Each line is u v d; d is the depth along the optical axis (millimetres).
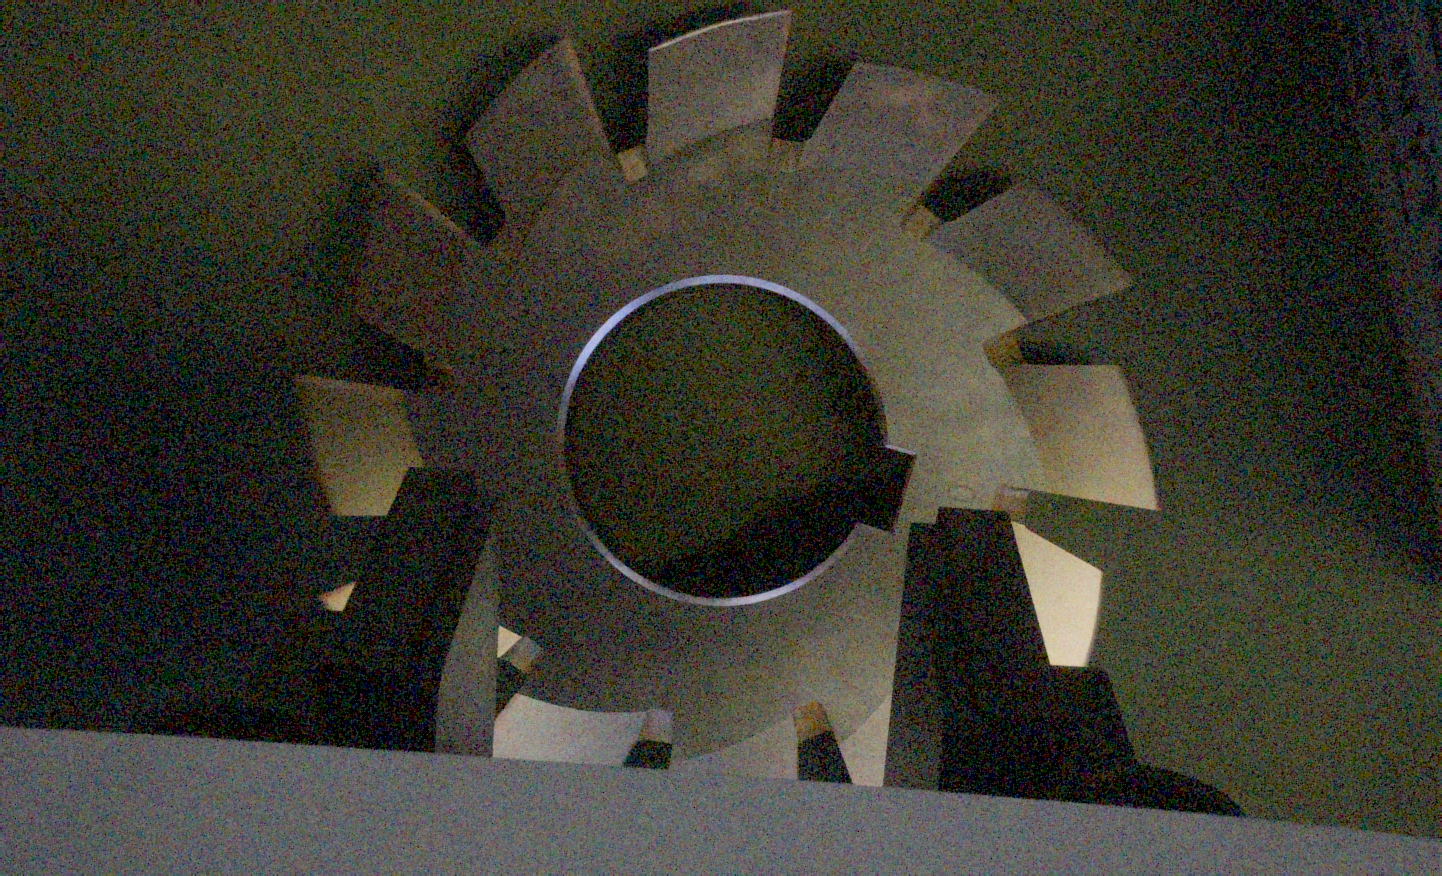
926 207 248
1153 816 101
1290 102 246
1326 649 245
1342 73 246
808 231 235
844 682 234
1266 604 246
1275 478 246
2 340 253
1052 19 248
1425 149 221
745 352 249
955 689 145
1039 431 234
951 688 145
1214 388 246
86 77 253
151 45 253
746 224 235
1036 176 248
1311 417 246
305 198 252
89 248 253
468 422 237
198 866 91
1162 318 247
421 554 157
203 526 252
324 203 251
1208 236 247
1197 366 246
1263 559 246
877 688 234
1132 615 247
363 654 141
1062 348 247
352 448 240
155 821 95
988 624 153
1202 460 246
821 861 95
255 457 252
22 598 253
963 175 248
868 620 234
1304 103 246
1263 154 246
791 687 235
